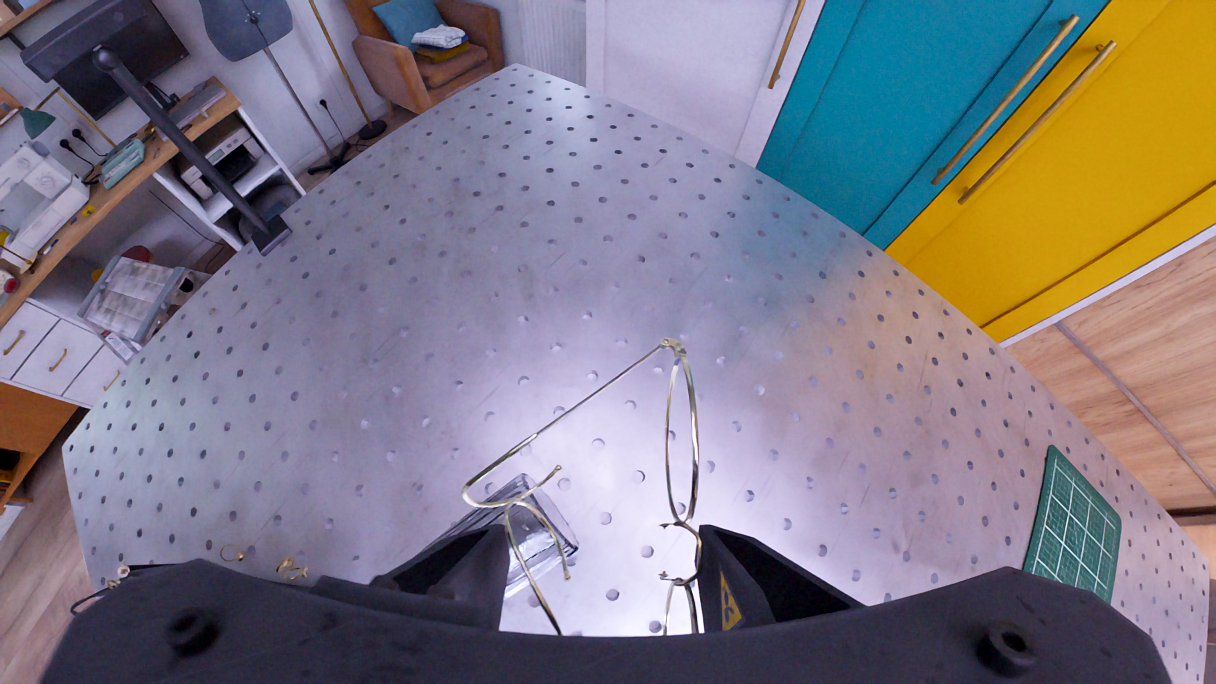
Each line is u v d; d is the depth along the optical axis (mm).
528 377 380
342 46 1562
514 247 451
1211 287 256
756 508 325
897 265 459
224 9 862
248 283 430
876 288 439
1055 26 250
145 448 319
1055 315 486
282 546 292
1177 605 208
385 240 458
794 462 344
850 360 393
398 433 350
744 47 609
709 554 79
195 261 1544
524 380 391
